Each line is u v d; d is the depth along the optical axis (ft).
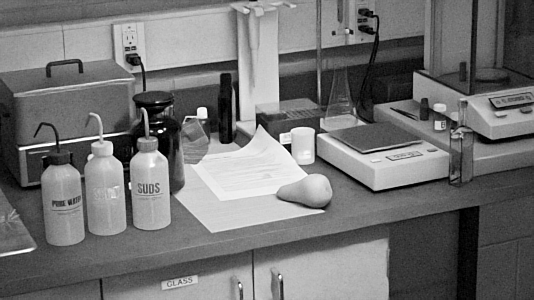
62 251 7.210
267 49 9.292
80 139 8.217
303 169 8.480
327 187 7.720
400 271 10.677
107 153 7.308
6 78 8.282
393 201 7.871
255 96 9.369
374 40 9.430
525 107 8.652
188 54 9.200
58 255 7.155
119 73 8.348
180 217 7.681
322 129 9.157
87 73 8.364
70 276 6.980
